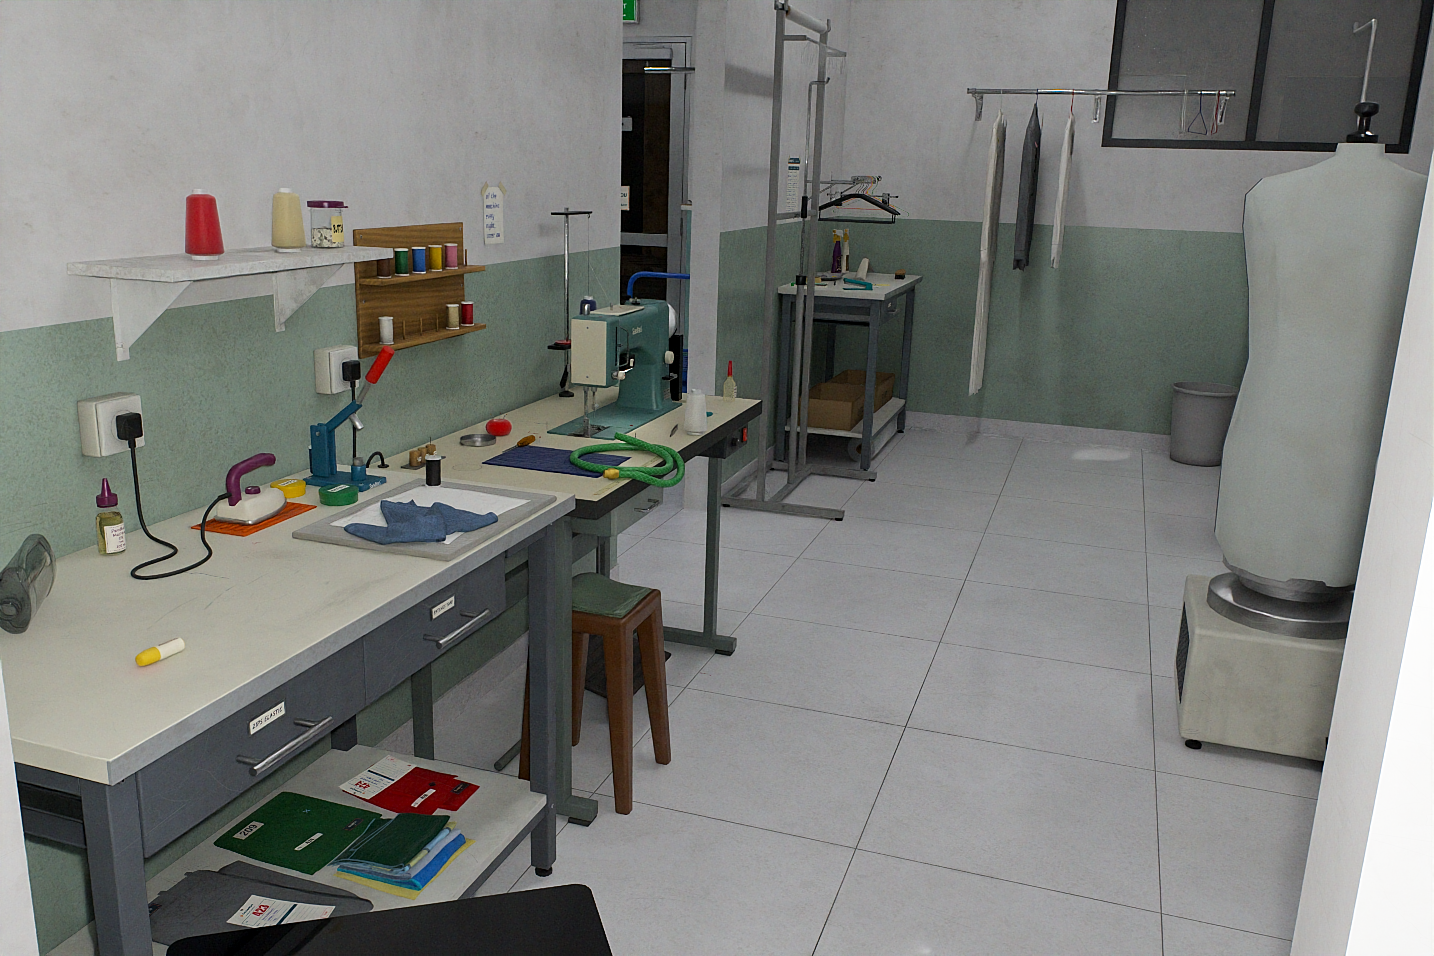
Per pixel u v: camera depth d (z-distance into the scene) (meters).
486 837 2.204
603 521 2.490
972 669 3.477
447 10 2.701
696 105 4.608
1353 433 2.798
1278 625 2.917
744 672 3.412
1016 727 3.122
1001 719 3.165
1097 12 5.953
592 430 2.939
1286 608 2.935
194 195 1.884
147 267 1.762
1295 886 2.454
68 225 1.795
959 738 3.052
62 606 1.628
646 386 3.207
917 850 2.545
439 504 2.032
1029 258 6.331
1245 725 2.955
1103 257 6.208
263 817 2.229
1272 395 2.869
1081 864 2.511
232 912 1.930
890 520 4.926
